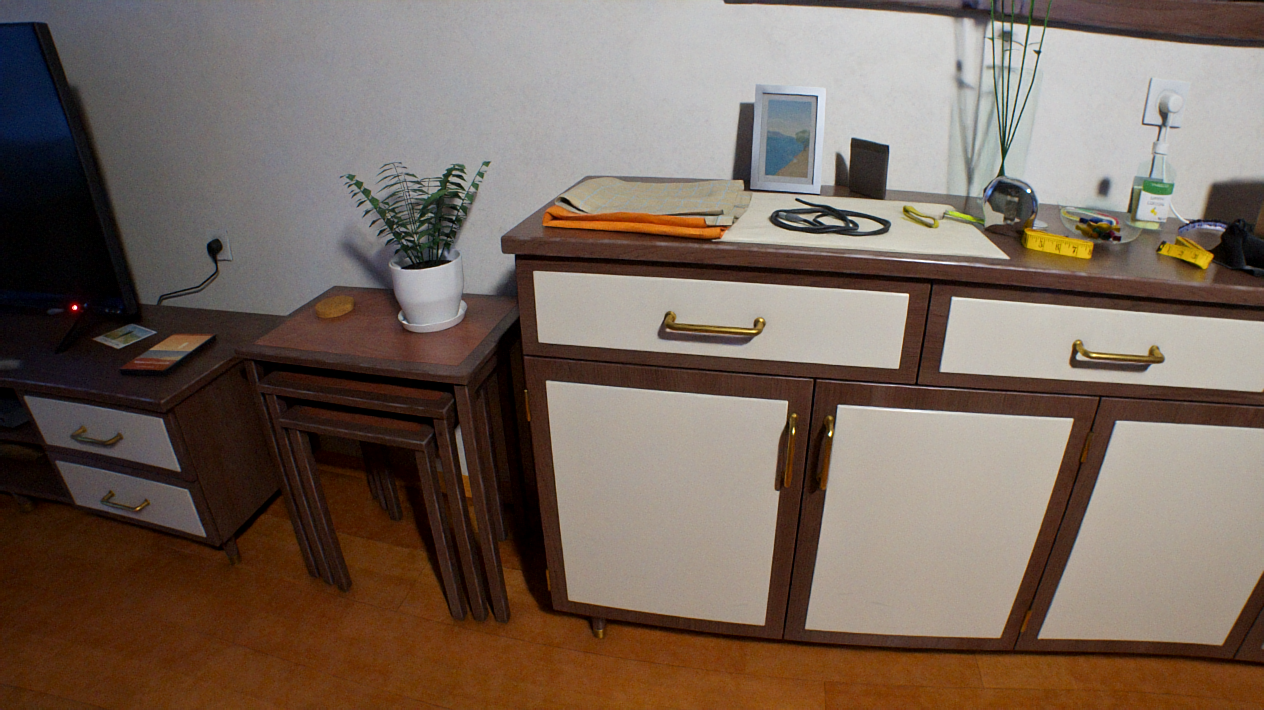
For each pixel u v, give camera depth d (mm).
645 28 1173
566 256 871
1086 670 1114
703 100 1207
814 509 977
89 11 1333
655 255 848
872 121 1168
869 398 893
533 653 1216
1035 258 806
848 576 1013
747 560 1032
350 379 1161
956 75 1108
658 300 886
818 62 1145
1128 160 1098
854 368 879
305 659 1147
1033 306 798
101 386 1135
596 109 1246
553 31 1200
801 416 921
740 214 921
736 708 1105
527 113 1271
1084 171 1124
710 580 1061
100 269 1289
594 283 892
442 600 1331
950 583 988
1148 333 781
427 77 1273
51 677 1059
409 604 1312
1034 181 1151
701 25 1155
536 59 1226
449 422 1107
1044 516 918
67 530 1425
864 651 1214
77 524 1447
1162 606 943
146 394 1111
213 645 1150
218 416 1255
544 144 1290
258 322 1450
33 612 1193
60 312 1515
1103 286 757
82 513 1487
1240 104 1019
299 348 1130
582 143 1277
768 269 848
